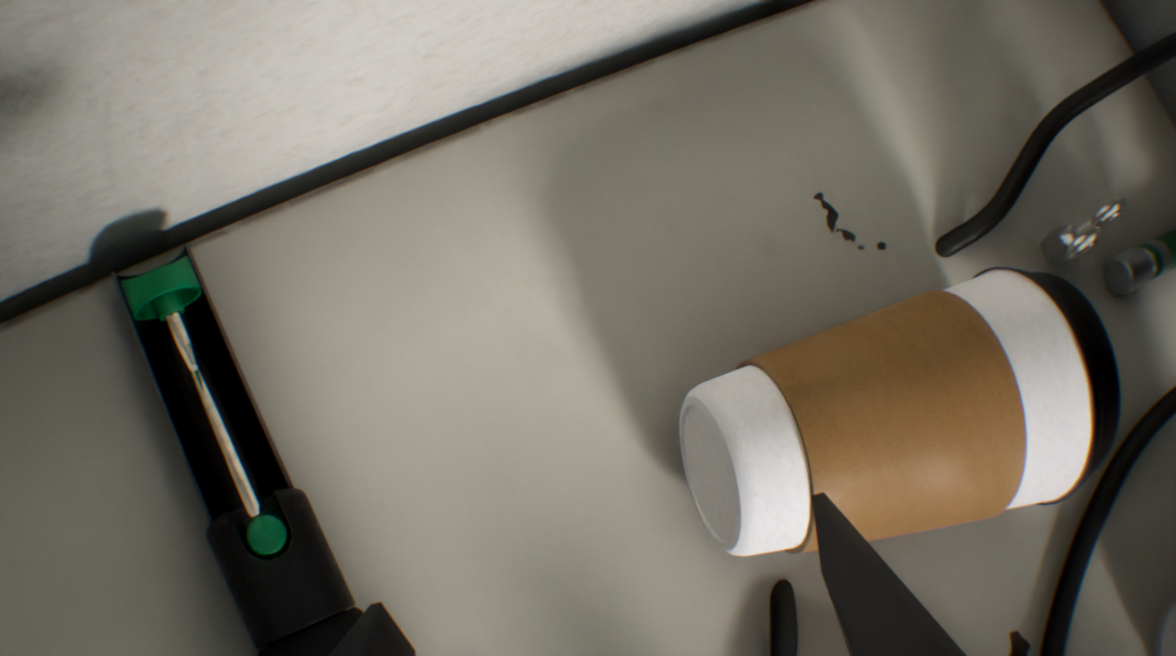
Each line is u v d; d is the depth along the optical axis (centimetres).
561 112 32.3
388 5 23.7
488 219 30.9
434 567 28.1
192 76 22.2
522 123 31.9
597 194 31.9
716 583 29.9
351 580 27.5
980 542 32.3
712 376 31.4
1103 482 33.4
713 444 27.2
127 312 26.3
